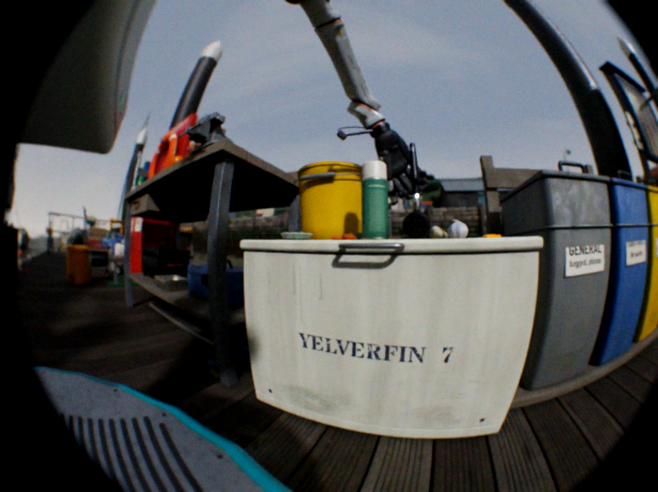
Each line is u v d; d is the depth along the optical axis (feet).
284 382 1.617
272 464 0.859
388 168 1.934
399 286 1.405
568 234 1.272
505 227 2.417
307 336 1.582
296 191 3.549
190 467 0.250
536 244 1.084
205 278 2.573
